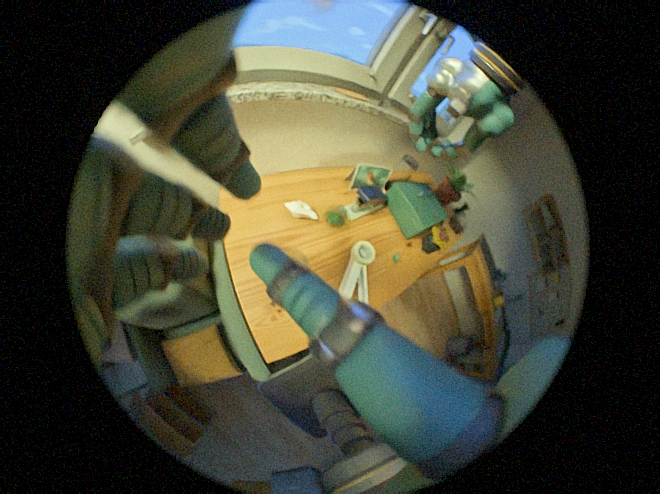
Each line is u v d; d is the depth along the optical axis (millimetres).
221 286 375
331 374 618
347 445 182
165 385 157
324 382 590
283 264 100
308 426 431
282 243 339
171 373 237
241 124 216
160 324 253
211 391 509
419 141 229
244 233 319
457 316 1353
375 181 467
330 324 68
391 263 411
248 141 268
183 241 55
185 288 255
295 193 401
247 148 58
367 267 382
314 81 243
